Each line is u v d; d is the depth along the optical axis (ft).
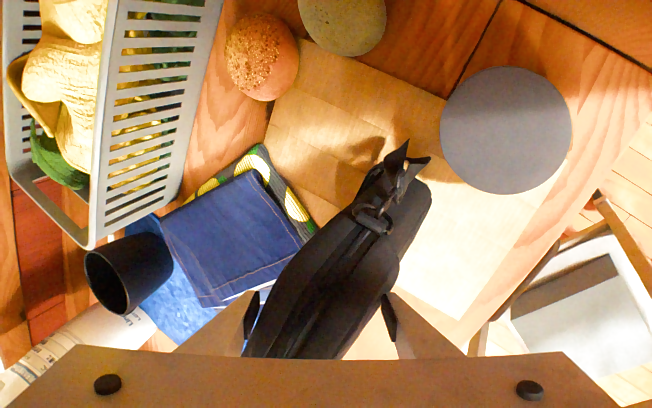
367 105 0.991
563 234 3.310
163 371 0.277
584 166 0.816
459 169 0.814
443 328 1.122
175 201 1.466
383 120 0.986
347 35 0.796
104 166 0.989
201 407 0.240
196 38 1.057
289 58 0.965
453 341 1.121
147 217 1.560
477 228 0.966
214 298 1.441
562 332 2.558
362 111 1.003
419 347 0.429
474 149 0.786
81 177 1.290
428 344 0.436
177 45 1.004
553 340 2.608
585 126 0.789
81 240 1.115
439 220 1.006
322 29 0.805
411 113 0.948
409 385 0.270
